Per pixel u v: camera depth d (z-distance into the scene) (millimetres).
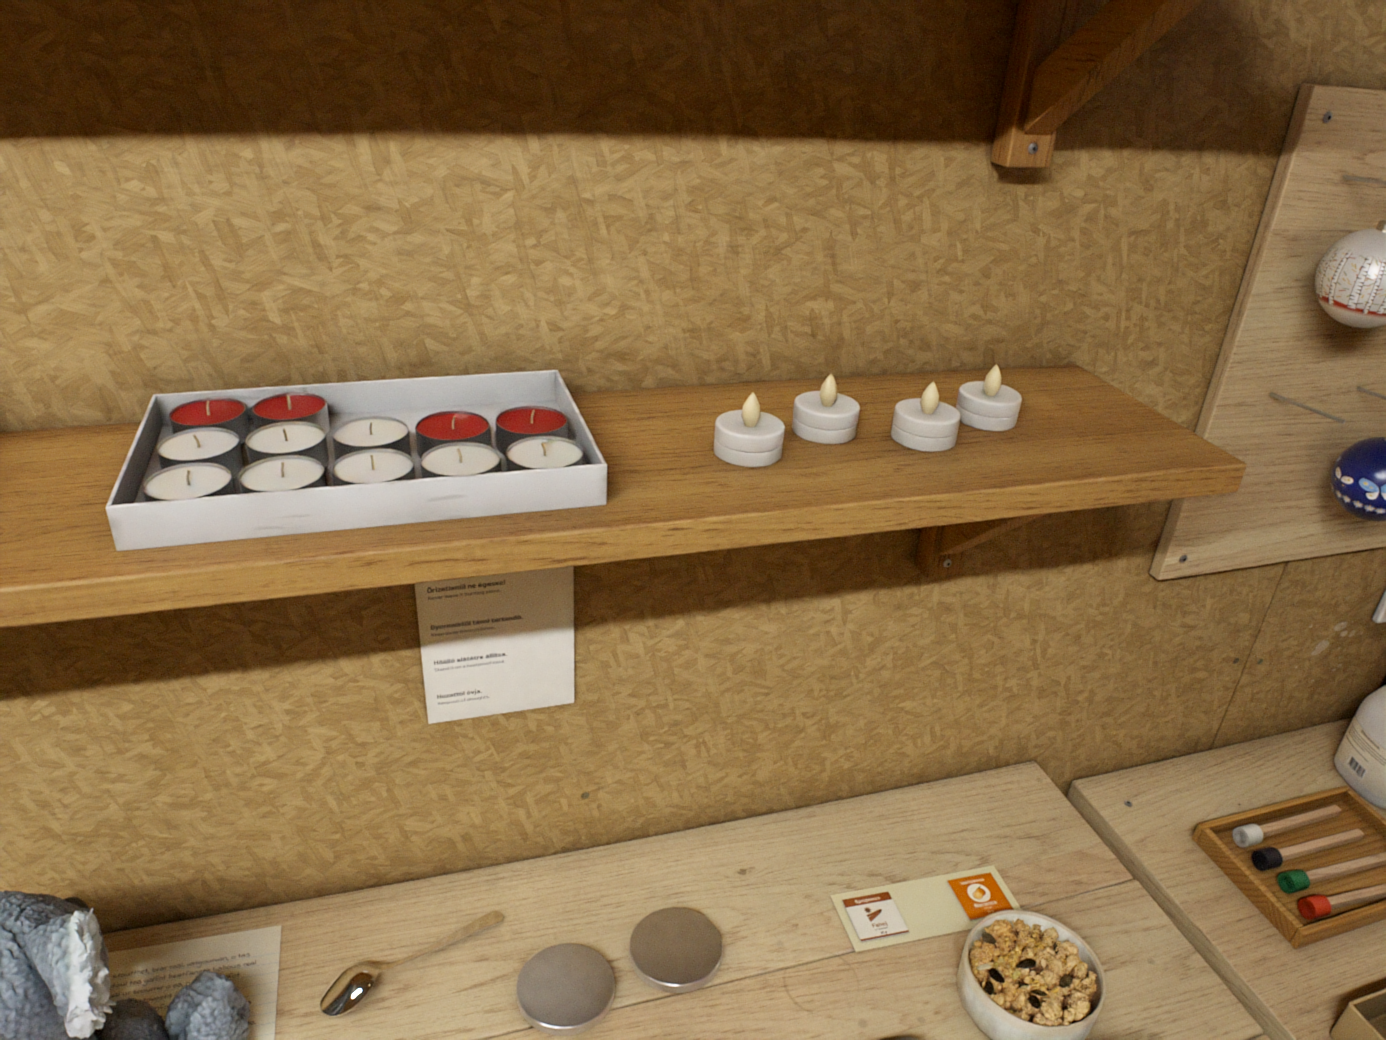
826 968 722
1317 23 642
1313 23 642
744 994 699
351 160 513
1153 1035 683
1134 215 674
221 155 493
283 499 436
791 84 562
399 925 732
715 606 730
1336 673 1028
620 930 741
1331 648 1002
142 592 414
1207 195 684
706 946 722
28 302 498
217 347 538
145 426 490
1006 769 920
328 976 690
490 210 547
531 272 571
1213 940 806
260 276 527
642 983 703
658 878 787
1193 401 774
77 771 639
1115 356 729
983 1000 670
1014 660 859
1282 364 765
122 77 464
